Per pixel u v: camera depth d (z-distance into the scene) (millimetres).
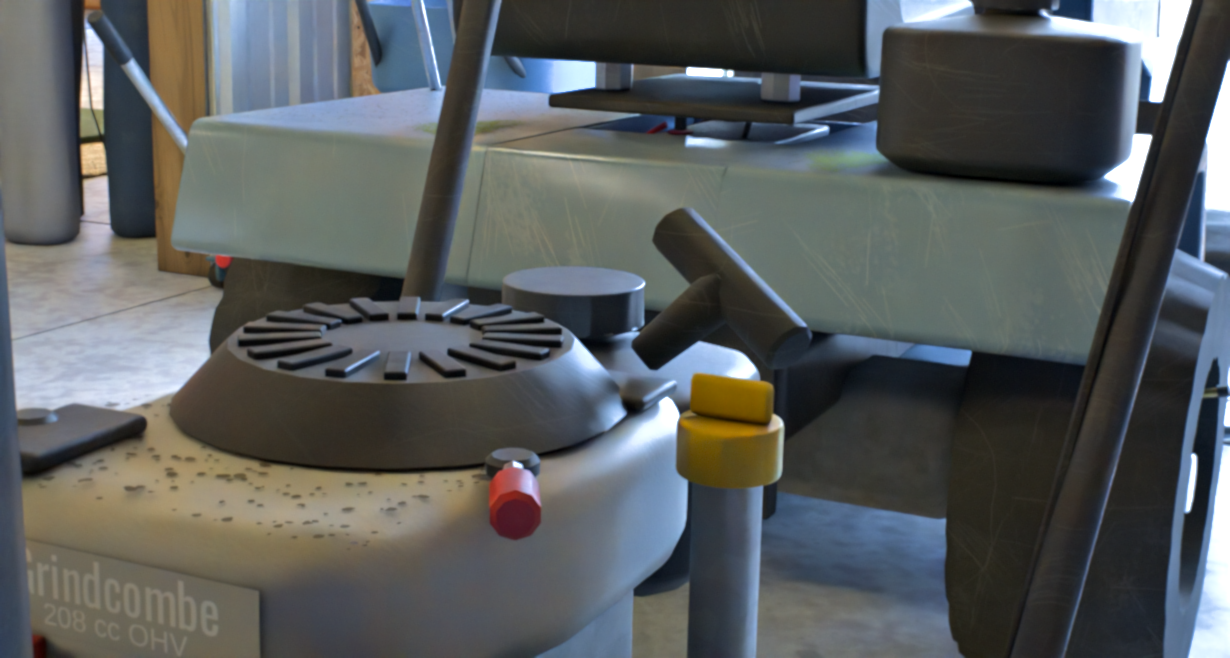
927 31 1372
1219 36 841
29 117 3703
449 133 988
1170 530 1413
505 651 543
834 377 1636
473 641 528
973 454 1477
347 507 514
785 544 2042
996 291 1344
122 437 575
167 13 3394
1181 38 836
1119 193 1345
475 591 525
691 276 657
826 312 1398
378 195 1587
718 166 1456
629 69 1697
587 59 1608
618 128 1792
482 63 1007
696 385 608
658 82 1824
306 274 1782
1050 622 770
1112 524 1416
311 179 1619
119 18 3762
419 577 507
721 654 615
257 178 1645
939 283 1363
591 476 575
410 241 1567
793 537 2067
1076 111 1337
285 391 568
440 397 564
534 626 551
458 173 983
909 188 1384
